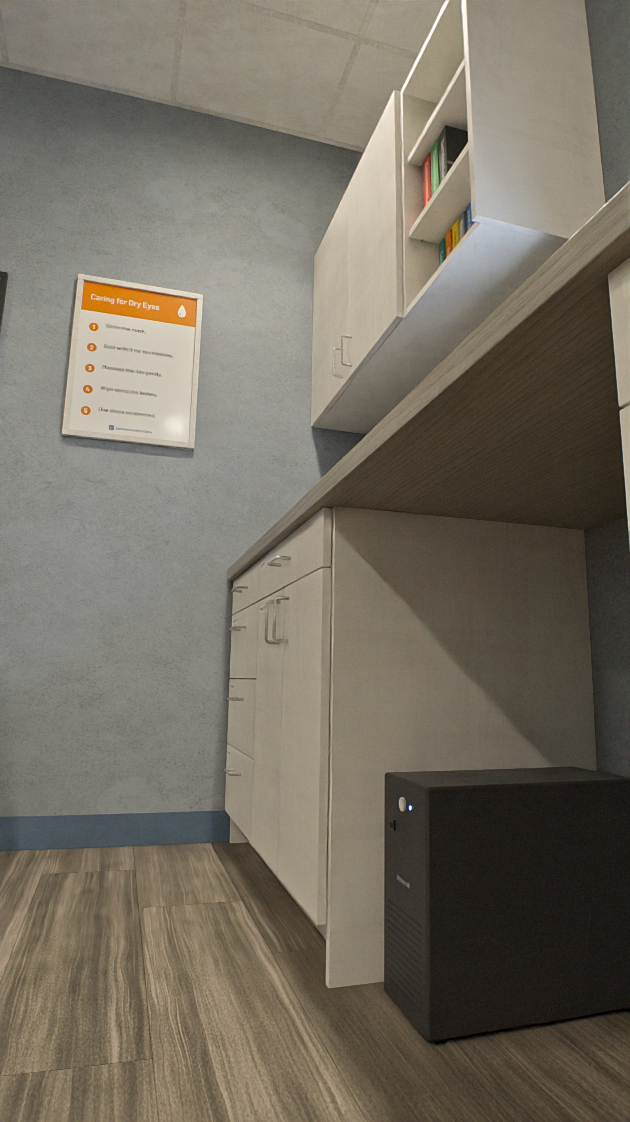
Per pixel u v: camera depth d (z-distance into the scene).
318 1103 0.795
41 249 2.263
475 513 1.300
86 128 2.389
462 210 1.615
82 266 2.295
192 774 2.114
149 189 2.419
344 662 1.214
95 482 2.182
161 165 2.451
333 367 2.086
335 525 1.255
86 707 2.056
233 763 2.016
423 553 1.299
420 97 1.815
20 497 2.105
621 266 0.510
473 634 1.300
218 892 1.603
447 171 1.596
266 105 2.508
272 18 2.159
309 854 1.198
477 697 1.279
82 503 2.159
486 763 1.261
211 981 1.123
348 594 1.239
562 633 1.361
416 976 0.969
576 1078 0.849
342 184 2.672
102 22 2.175
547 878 1.018
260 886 1.657
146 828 2.042
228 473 2.321
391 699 1.228
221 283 2.438
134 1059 0.881
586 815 1.057
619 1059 0.893
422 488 1.138
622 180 1.369
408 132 1.786
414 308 1.642
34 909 1.446
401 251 1.722
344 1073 0.860
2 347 2.168
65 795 1.996
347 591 1.239
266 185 2.567
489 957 0.969
